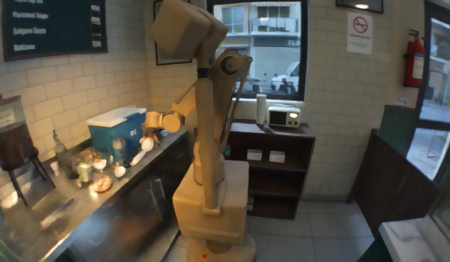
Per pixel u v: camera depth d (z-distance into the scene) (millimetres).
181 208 690
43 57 648
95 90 1069
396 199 793
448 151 981
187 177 820
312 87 1288
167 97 1682
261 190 1438
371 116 1204
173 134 1232
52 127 762
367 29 983
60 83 790
